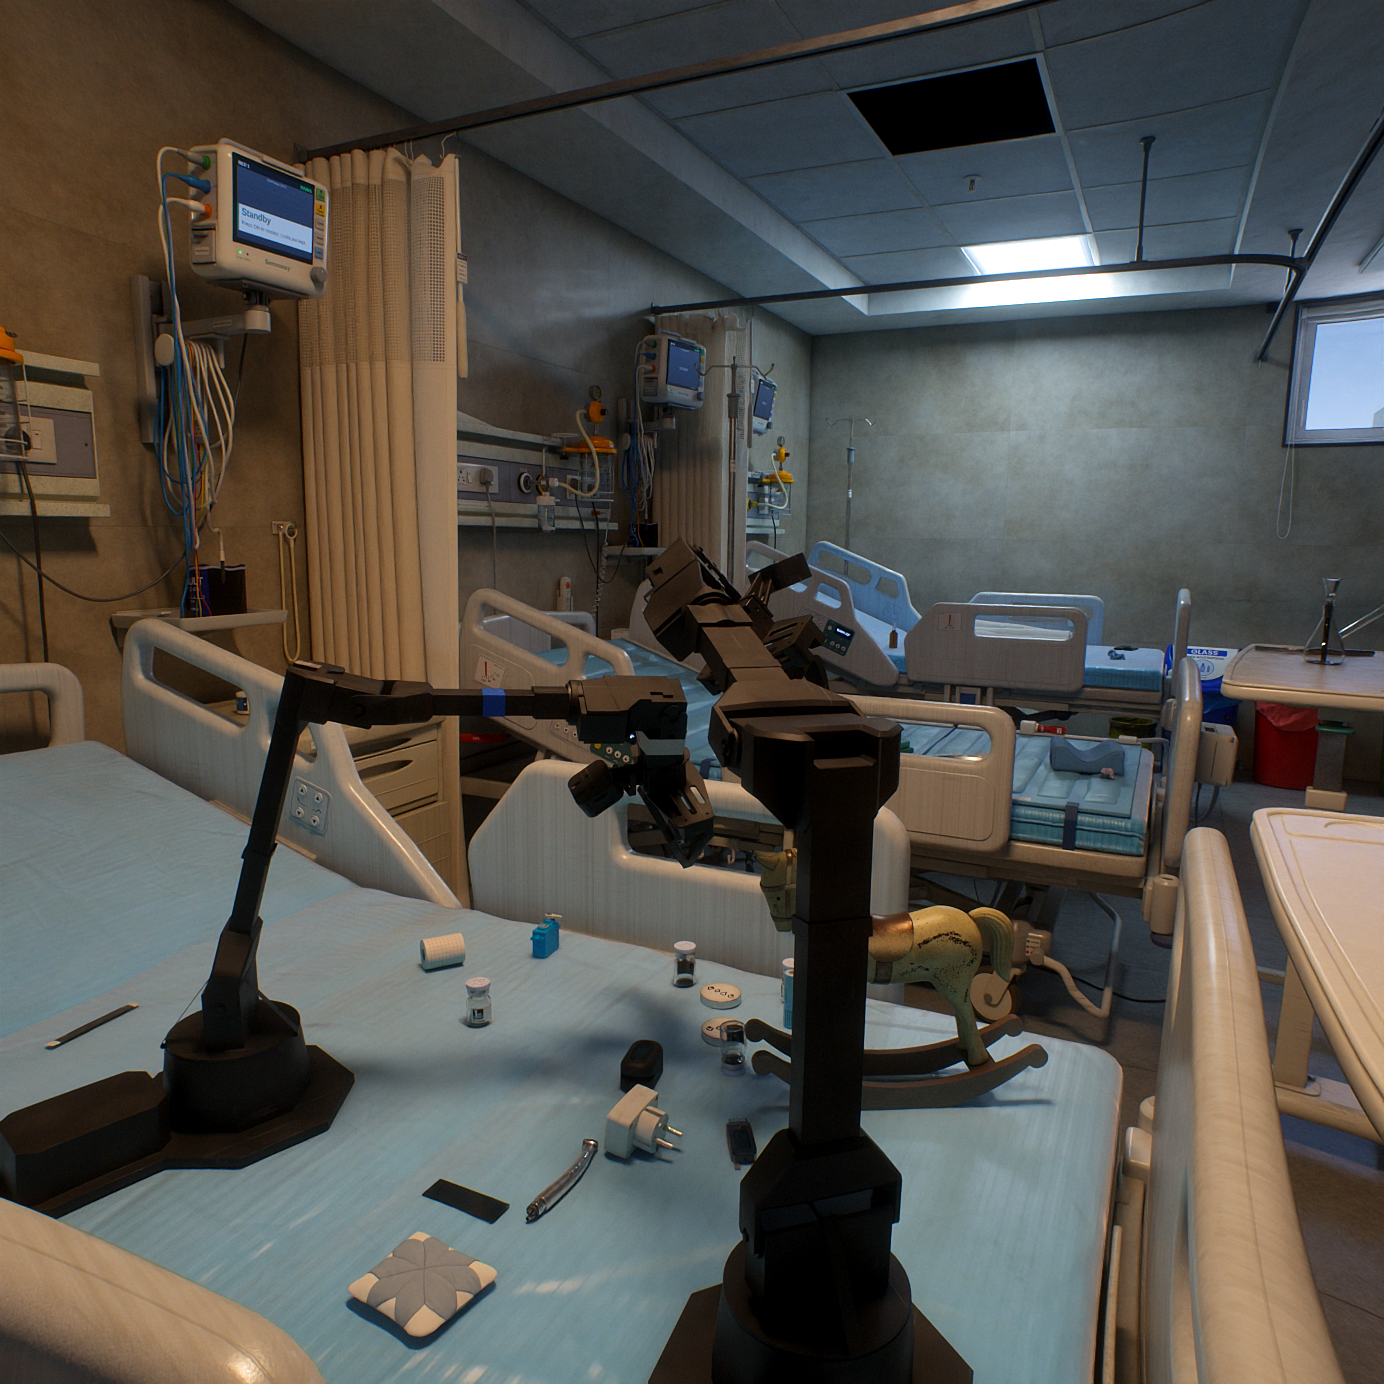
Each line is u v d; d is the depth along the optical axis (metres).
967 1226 0.810
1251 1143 0.464
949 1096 0.981
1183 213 4.031
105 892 1.402
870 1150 0.611
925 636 4.009
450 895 1.619
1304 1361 0.359
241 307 2.378
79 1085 0.997
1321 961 0.665
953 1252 0.779
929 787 2.206
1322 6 2.357
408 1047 1.089
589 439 3.447
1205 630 5.241
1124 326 5.193
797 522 5.991
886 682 4.109
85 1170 0.833
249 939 0.920
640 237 4.032
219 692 2.424
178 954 1.317
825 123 3.232
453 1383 0.652
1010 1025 1.042
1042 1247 0.784
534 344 3.457
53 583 1.901
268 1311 0.710
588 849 1.450
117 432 2.126
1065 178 3.672
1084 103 3.038
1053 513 5.494
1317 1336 0.371
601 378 3.866
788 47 1.907
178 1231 0.793
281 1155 0.893
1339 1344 1.510
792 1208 0.621
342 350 2.456
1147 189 3.766
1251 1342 0.363
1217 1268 0.396
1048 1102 0.992
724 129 3.296
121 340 2.114
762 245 4.121
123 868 1.470
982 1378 0.660
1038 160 3.504
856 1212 0.618
